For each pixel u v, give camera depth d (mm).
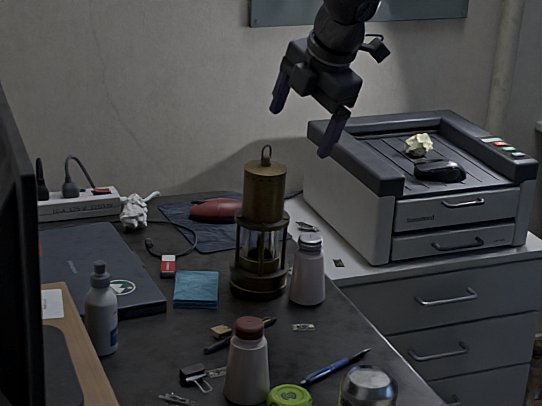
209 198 1962
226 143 2209
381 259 1979
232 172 2243
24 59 1976
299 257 1568
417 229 1988
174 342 1478
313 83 1380
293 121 2249
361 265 1995
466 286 2067
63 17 1972
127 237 1793
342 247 2065
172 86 2111
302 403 1324
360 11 1302
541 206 2613
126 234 1804
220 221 1851
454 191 1981
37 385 934
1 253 913
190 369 1383
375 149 2165
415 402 1367
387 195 1924
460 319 2097
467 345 2133
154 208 1914
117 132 2107
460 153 2167
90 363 1249
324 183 2147
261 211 1556
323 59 1355
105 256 1673
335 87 1364
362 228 2000
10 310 939
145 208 1871
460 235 2023
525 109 2471
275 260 1603
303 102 2239
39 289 896
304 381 1389
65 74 2018
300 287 1581
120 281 1596
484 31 2338
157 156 2161
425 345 2090
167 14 2046
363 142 2202
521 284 2121
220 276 1674
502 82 2310
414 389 1395
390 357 1468
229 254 1750
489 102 2349
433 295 2044
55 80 2015
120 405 1328
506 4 2246
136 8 2017
